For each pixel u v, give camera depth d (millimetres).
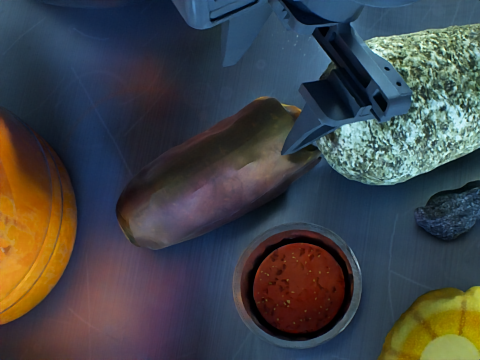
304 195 614
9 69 689
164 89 657
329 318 567
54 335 620
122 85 665
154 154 644
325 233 571
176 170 566
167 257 620
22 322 627
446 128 530
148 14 678
